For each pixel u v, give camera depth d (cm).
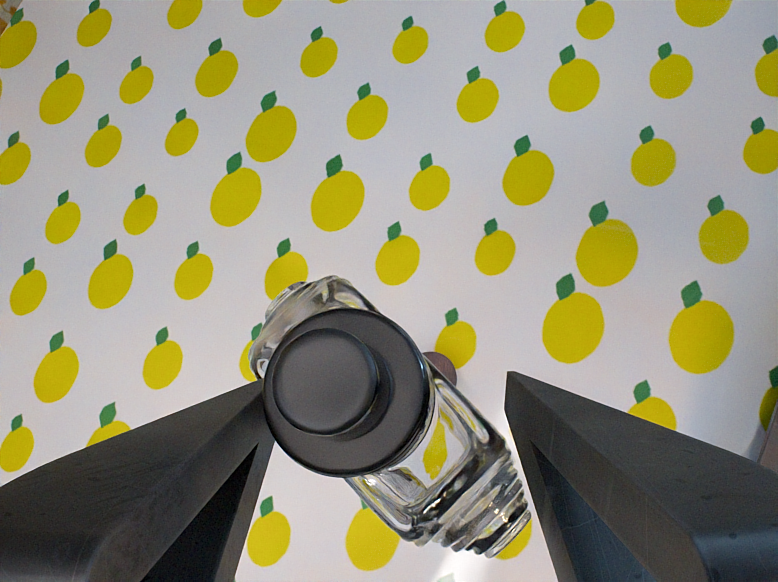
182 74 59.9
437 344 49.9
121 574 7.5
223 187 56.2
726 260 47.9
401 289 51.4
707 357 46.5
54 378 54.4
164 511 8.6
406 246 52.2
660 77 52.2
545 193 51.4
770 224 48.0
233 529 11.5
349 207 53.9
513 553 45.4
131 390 53.0
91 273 56.3
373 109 55.7
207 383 52.1
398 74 56.2
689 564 7.1
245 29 59.9
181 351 53.2
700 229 48.8
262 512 48.9
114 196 57.8
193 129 58.2
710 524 7.2
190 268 54.9
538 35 54.9
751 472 8.5
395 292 51.4
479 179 52.6
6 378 55.2
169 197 56.9
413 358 11.6
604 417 10.9
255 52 59.1
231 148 57.1
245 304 53.2
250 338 52.5
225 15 60.7
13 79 63.0
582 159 51.6
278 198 55.1
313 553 47.6
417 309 50.8
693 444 9.6
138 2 62.8
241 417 11.7
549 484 12.0
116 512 7.7
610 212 50.2
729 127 50.3
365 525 47.5
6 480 52.9
